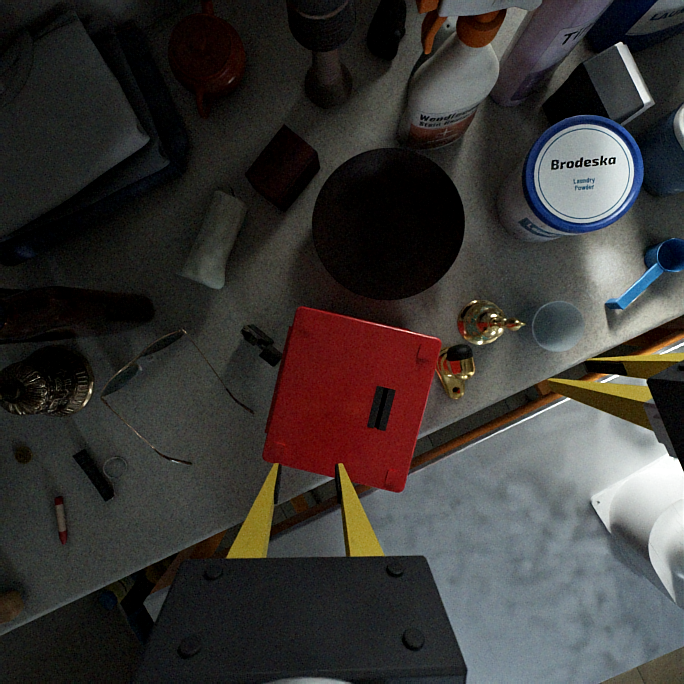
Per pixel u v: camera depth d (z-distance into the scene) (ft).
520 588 1.774
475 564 1.772
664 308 1.673
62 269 1.729
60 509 1.771
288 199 1.608
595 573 1.760
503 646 1.793
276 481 0.794
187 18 1.500
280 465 0.855
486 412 4.689
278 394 1.080
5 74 1.434
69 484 1.791
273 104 1.661
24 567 1.822
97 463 1.781
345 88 1.600
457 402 1.722
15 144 1.435
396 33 1.512
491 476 1.744
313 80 1.559
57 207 1.516
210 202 1.694
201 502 1.781
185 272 1.528
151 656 0.360
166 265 1.716
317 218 1.548
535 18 1.213
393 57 1.601
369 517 1.770
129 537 1.800
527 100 1.634
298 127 1.664
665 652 1.775
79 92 1.404
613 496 1.719
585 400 0.805
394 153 1.517
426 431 1.736
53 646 3.778
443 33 1.312
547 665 1.793
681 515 1.481
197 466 1.770
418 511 1.763
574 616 1.775
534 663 1.794
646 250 1.660
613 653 1.782
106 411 1.765
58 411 1.701
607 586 1.763
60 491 1.794
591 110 1.410
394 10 1.434
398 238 1.677
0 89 1.432
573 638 1.782
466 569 1.774
